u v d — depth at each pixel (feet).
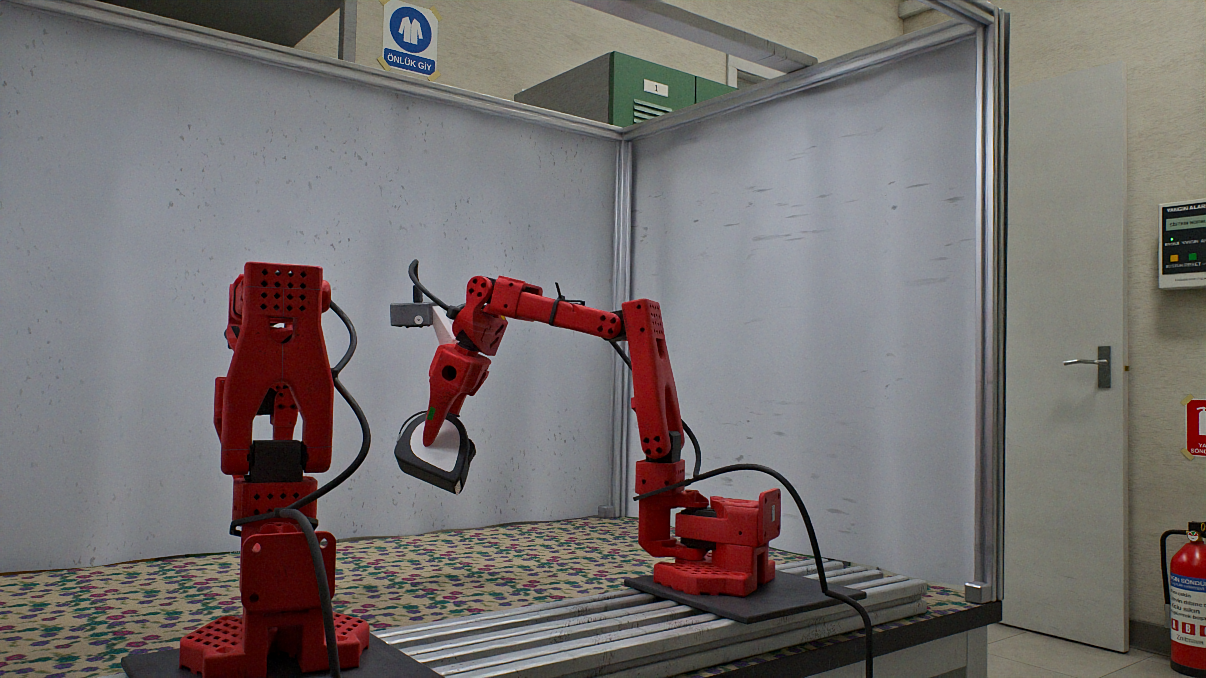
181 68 3.340
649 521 2.593
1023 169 11.360
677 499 2.590
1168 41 10.488
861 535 3.452
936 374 3.191
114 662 2.108
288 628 1.817
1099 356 10.516
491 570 3.188
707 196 4.166
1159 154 10.513
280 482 1.937
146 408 3.249
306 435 1.978
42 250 3.079
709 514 2.541
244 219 3.486
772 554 3.594
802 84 3.605
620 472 4.478
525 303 2.730
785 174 3.788
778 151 3.828
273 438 2.478
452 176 4.034
